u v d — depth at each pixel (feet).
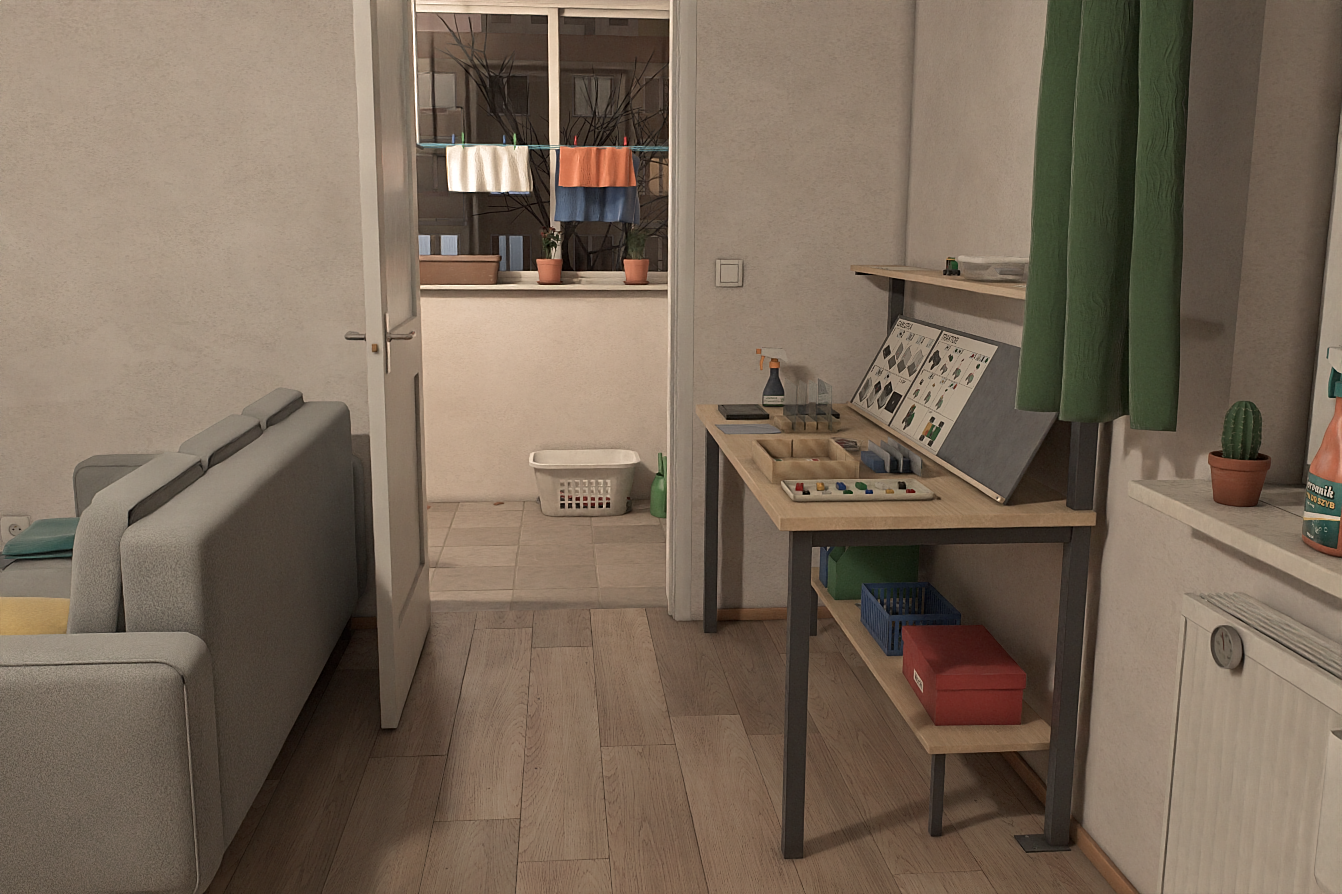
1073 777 8.662
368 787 9.306
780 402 12.415
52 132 11.737
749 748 10.046
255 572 7.973
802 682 8.070
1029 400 7.009
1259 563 6.324
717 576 13.199
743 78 12.256
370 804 9.036
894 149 12.530
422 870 8.124
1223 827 5.905
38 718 6.540
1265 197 6.406
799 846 8.289
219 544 7.229
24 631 7.547
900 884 7.995
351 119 11.974
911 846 8.484
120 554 6.981
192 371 12.276
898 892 7.898
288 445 9.451
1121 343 6.722
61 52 11.613
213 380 12.312
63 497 12.385
